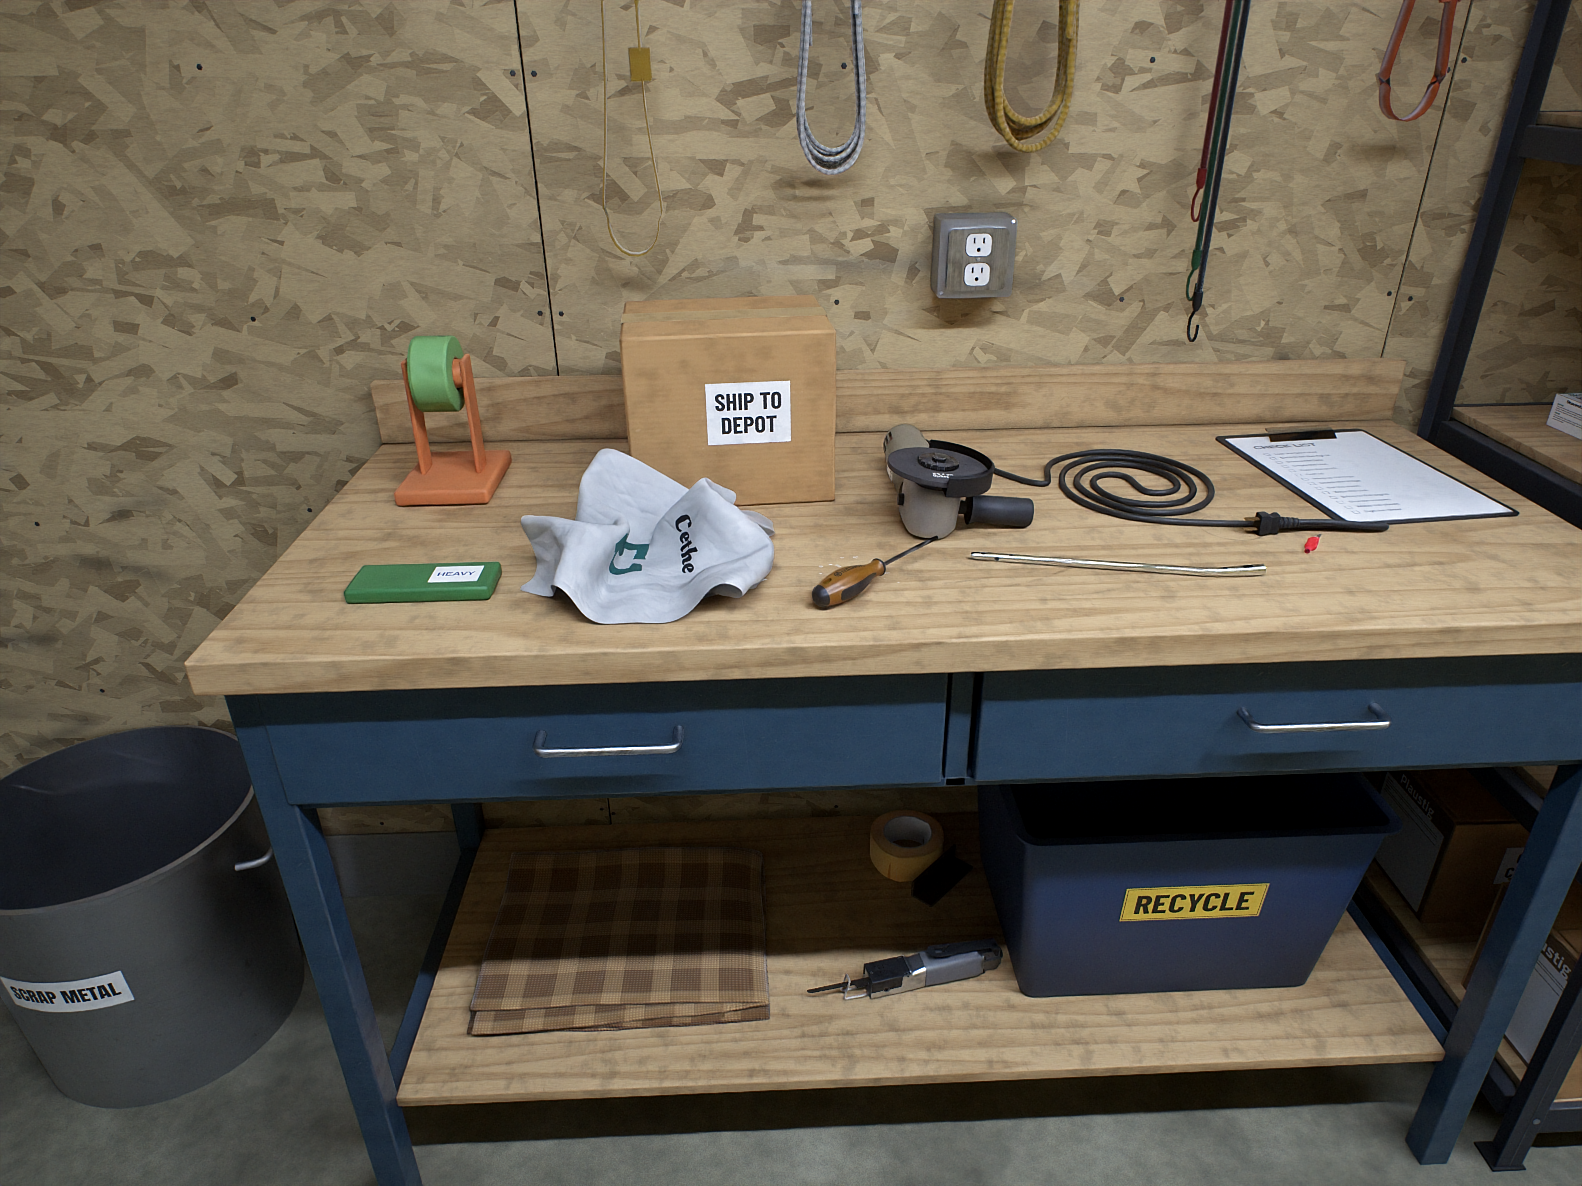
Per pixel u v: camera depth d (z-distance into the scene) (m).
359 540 1.218
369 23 1.297
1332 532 1.208
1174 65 1.356
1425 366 1.559
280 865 1.131
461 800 1.113
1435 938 1.680
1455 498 1.282
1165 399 1.533
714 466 1.266
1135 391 1.526
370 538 1.223
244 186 1.378
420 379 1.257
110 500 1.572
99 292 1.433
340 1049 1.268
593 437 1.524
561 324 1.478
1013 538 1.203
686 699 1.051
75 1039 1.487
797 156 1.389
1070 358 1.531
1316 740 1.108
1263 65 1.361
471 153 1.371
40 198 1.374
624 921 1.601
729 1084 1.371
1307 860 1.352
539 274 1.445
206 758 1.746
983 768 1.107
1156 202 1.435
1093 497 1.295
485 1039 1.436
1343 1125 1.522
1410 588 1.082
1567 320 1.535
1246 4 1.249
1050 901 1.374
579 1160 1.487
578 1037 1.437
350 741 1.058
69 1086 1.558
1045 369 1.505
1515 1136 1.427
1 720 1.744
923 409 1.525
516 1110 1.558
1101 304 1.497
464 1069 1.394
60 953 1.400
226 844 1.510
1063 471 1.368
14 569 1.618
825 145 1.384
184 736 1.732
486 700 1.042
